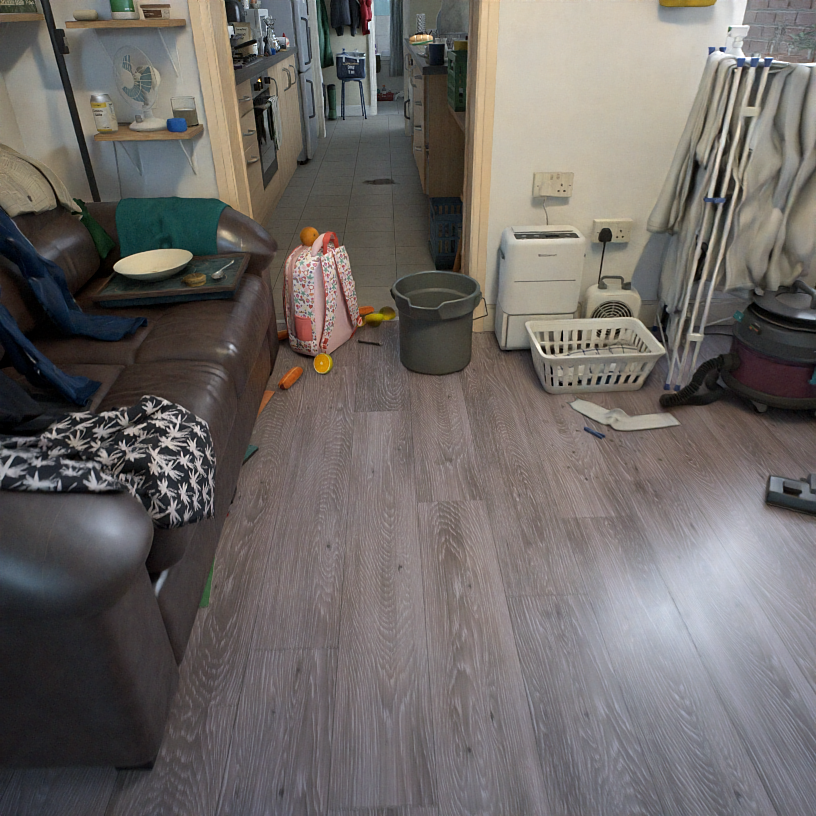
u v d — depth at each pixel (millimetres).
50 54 2171
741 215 1970
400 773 1173
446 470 1933
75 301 1731
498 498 1821
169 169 2376
